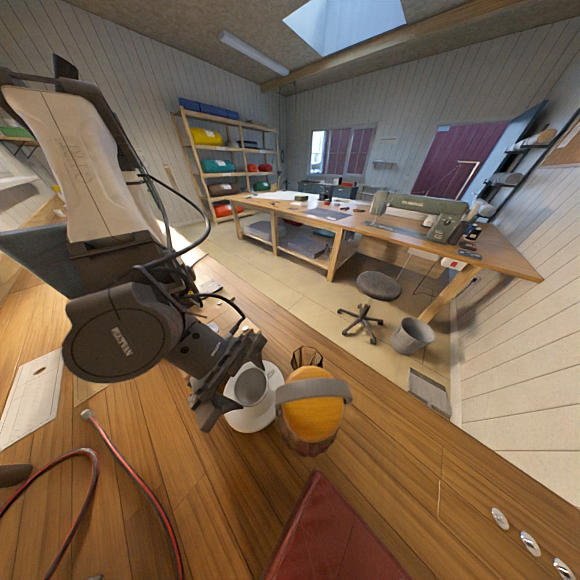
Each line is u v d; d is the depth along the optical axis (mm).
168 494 191
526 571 153
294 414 100
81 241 137
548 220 965
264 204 2113
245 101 3510
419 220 1673
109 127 188
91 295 98
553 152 1228
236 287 537
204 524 175
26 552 155
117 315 100
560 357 573
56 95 146
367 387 299
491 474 208
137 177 253
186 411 262
